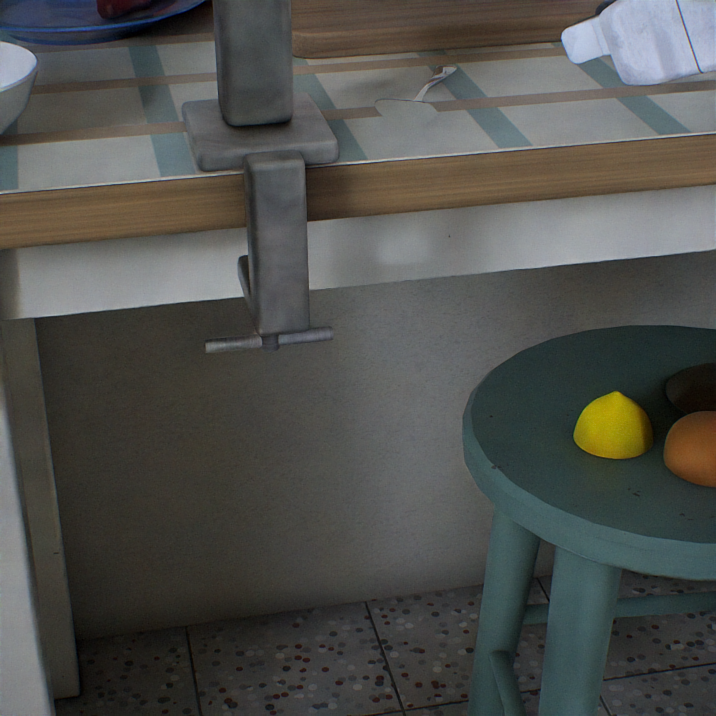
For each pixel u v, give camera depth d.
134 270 0.820
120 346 1.431
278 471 1.534
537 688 1.501
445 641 1.569
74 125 0.777
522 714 1.217
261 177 0.691
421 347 1.501
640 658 1.540
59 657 1.469
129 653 1.558
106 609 1.569
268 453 1.521
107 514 1.515
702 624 1.589
